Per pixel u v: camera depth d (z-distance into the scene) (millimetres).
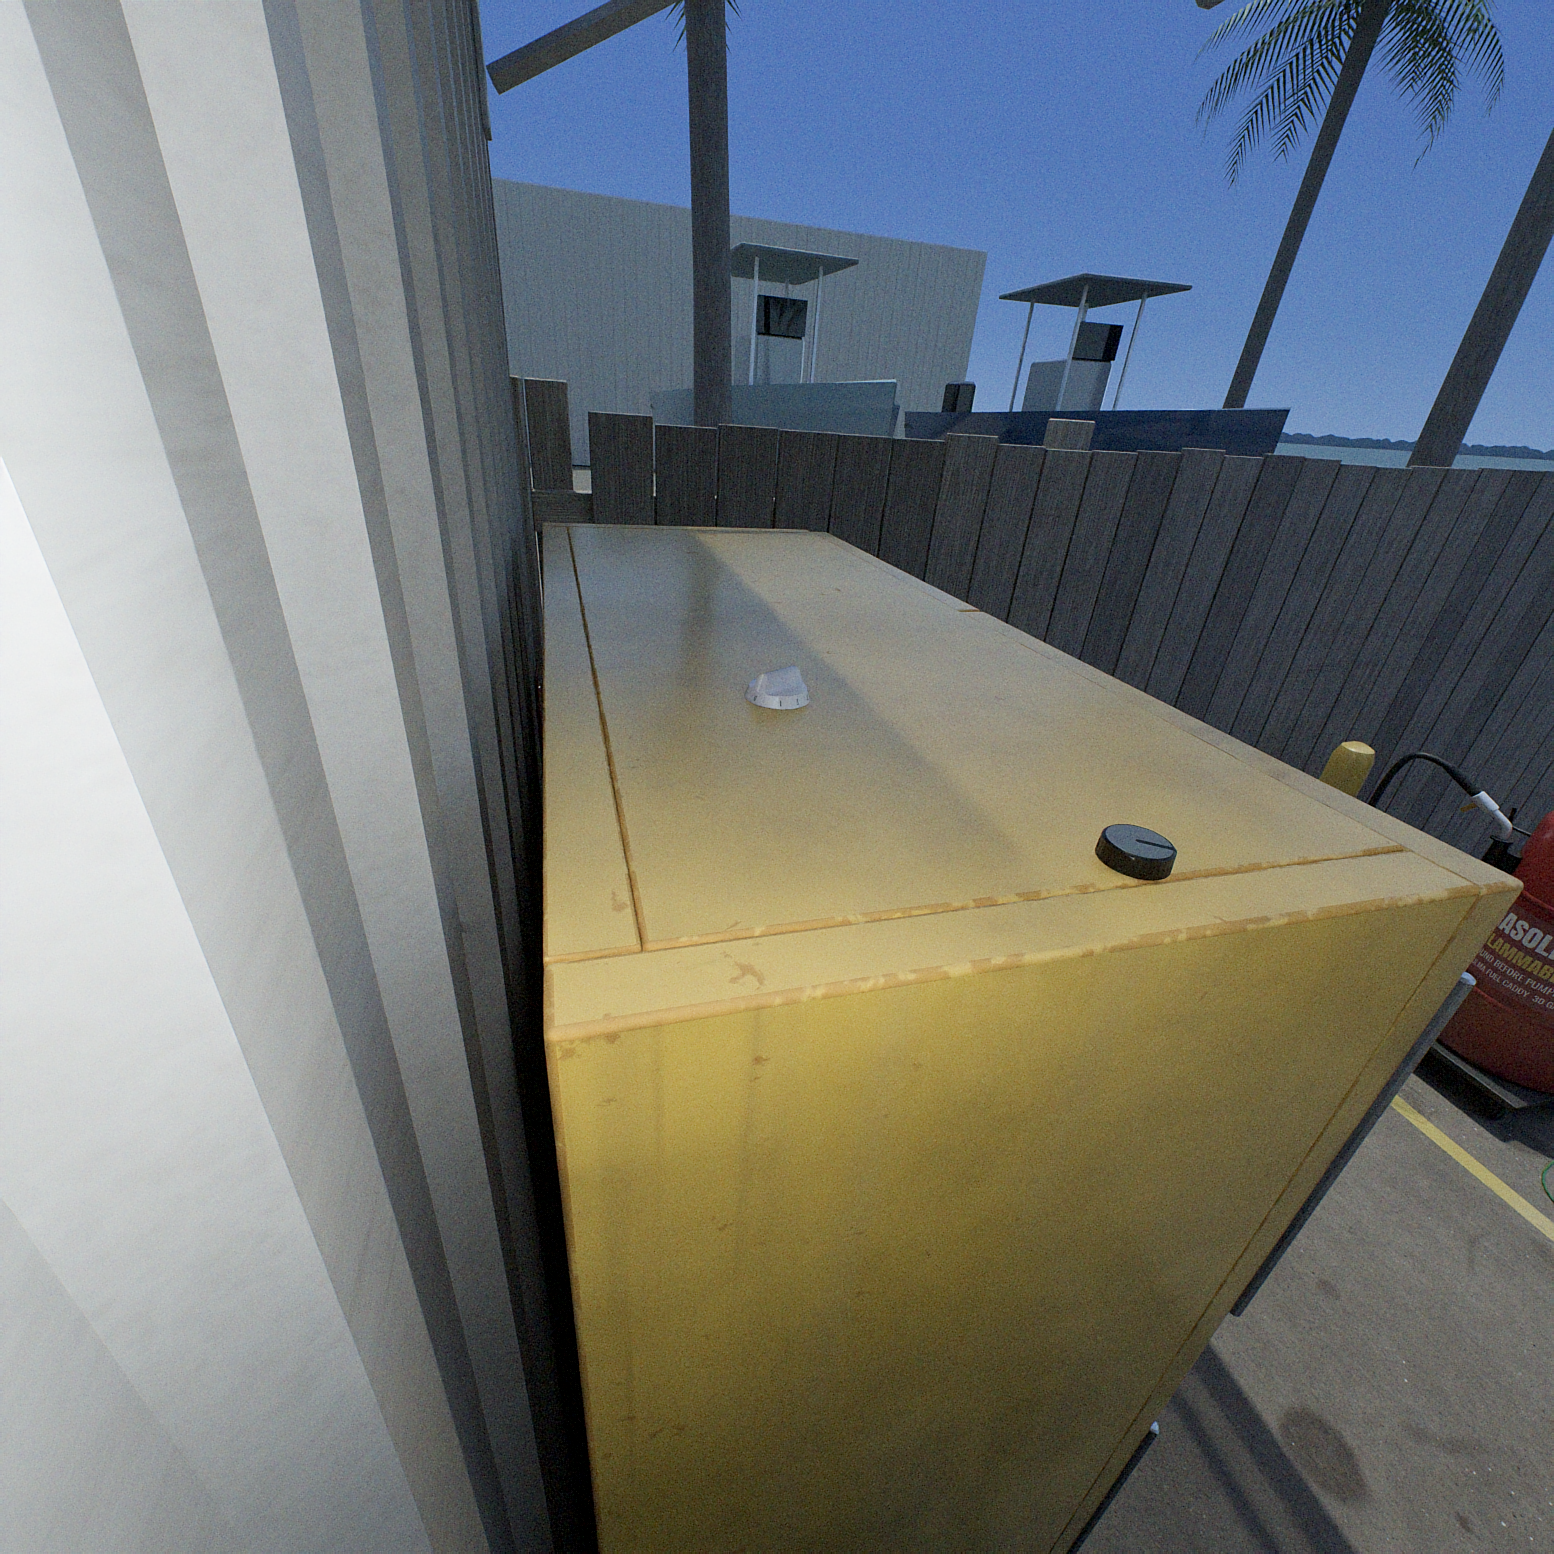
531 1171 613
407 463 336
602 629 657
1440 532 2348
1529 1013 2125
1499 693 2831
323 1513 170
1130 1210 429
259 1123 124
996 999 298
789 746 457
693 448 1620
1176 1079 370
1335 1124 455
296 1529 164
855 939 294
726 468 1661
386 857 261
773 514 1758
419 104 409
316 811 222
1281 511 2140
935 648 674
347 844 246
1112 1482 718
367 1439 175
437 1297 338
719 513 1704
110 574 92
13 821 85
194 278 170
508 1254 429
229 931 116
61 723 86
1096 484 1934
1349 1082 427
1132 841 357
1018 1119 347
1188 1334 565
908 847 360
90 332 92
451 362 462
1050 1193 392
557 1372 761
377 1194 184
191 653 110
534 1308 679
